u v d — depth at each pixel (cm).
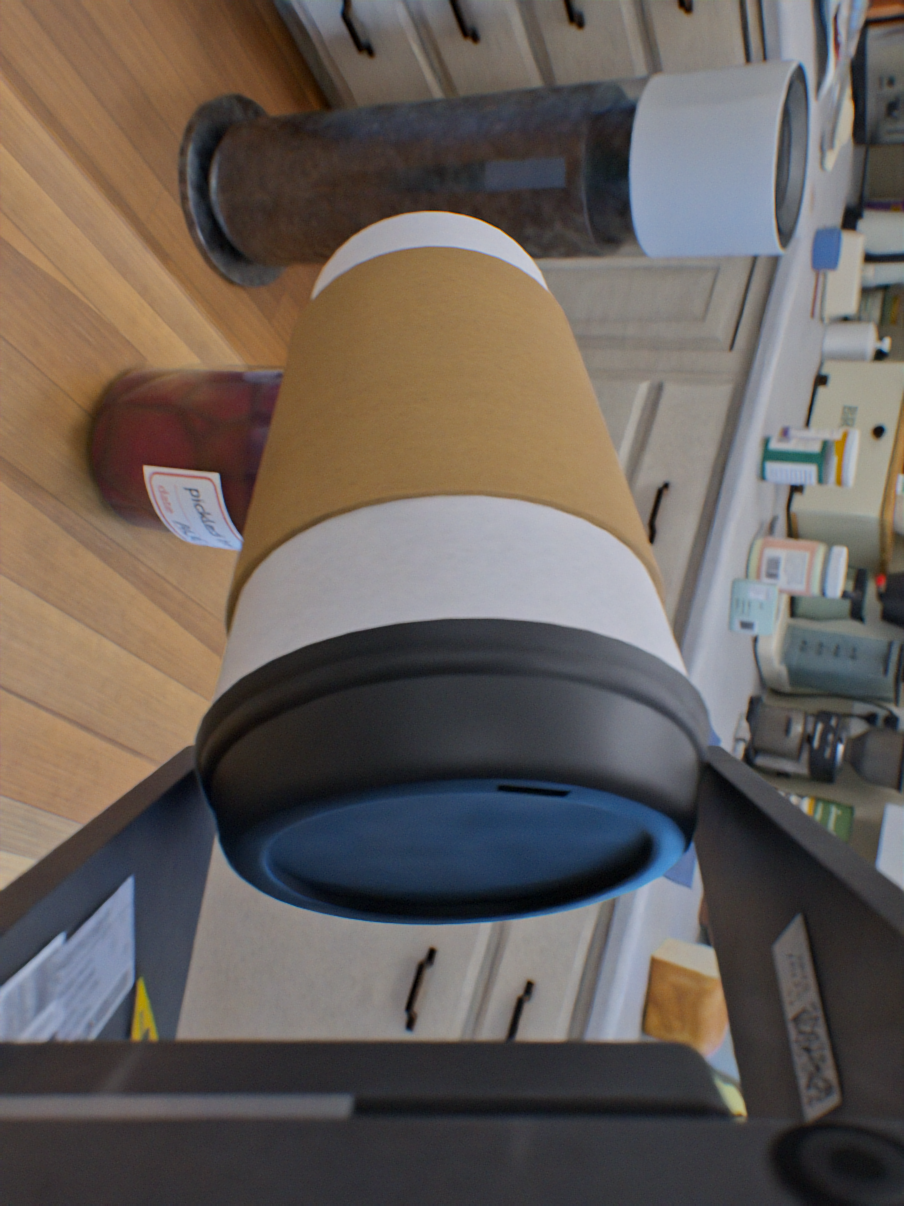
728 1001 12.2
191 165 165.4
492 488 11.8
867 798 194.6
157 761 49.9
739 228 134.3
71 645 44.1
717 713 167.1
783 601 189.0
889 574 188.5
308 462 12.9
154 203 162.1
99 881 9.5
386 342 13.9
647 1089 6.4
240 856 11.8
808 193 174.2
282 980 155.3
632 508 13.7
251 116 176.4
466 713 10.1
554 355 14.6
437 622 10.4
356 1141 5.2
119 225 43.3
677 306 186.4
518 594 10.9
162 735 50.0
